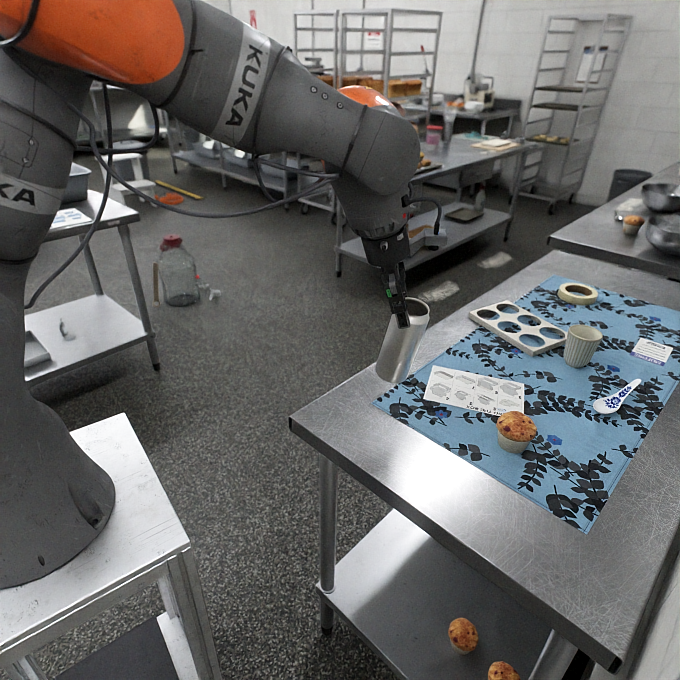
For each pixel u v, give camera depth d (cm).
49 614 66.9
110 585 70.6
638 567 74.0
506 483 87.0
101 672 117.6
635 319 139.5
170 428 224.8
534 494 85.0
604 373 116.5
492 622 128.5
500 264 397.4
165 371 262.9
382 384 111.4
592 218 215.9
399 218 71.2
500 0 529.5
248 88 54.6
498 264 397.4
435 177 306.4
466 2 554.3
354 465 90.7
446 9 572.5
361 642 147.0
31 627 65.6
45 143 52.4
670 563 83.6
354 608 130.8
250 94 55.0
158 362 261.1
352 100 58.6
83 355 231.2
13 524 67.6
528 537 77.8
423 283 364.1
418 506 82.4
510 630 127.0
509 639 125.1
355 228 73.2
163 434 221.4
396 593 134.5
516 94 553.1
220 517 183.7
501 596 134.5
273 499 191.1
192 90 52.7
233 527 180.0
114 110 768.5
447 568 141.0
